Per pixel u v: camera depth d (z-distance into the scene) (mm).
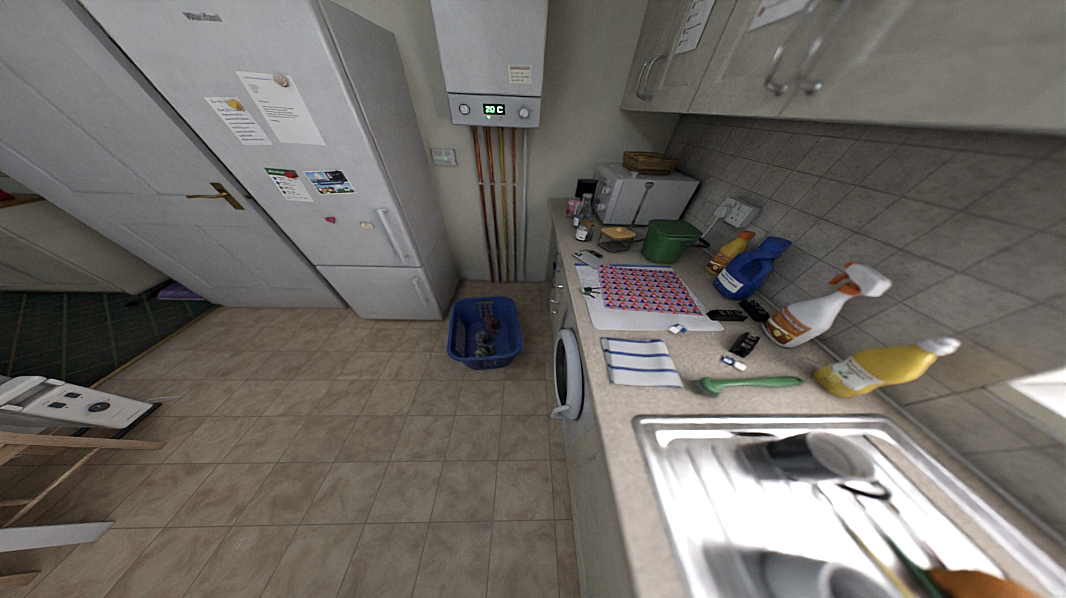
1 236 1451
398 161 1089
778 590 303
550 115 1281
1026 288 390
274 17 646
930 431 478
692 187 1112
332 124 833
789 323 617
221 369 1431
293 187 1000
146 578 811
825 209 654
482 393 1371
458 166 1474
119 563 835
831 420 490
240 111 802
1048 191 376
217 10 636
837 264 626
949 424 457
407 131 1164
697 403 511
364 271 1377
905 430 482
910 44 308
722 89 595
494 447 1158
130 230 1318
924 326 488
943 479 416
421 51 1091
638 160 1123
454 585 823
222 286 1678
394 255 1289
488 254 1958
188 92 763
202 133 849
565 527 946
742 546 347
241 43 683
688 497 389
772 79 442
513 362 1543
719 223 1009
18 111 914
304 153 902
